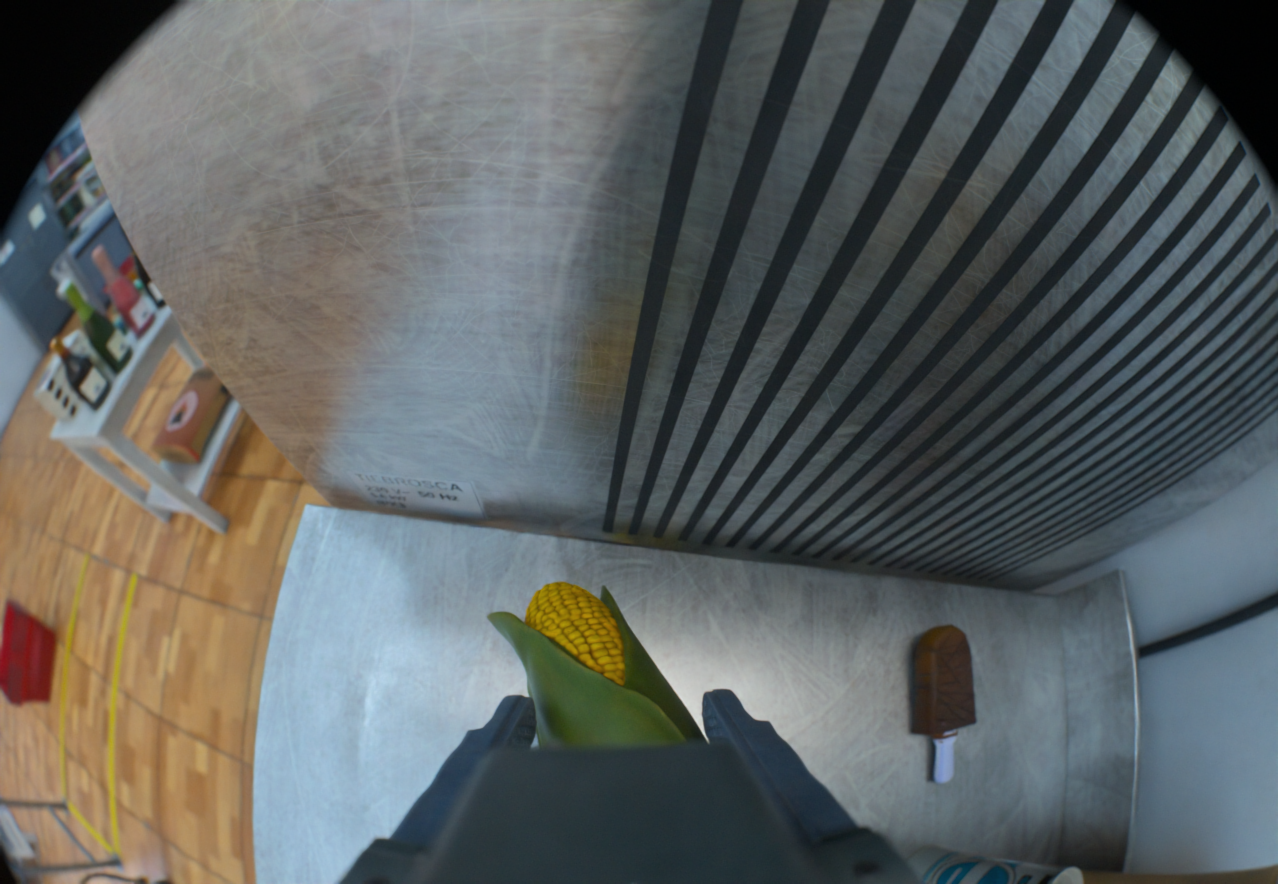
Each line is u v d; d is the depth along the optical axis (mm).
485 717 223
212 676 864
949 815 235
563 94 61
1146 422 112
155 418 1090
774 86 56
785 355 136
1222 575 146
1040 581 321
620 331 133
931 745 254
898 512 229
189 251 72
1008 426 146
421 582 244
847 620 278
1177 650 189
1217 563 153
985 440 158
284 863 159
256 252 85
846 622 277
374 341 133
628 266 109
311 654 214
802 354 135
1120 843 161
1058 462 159
